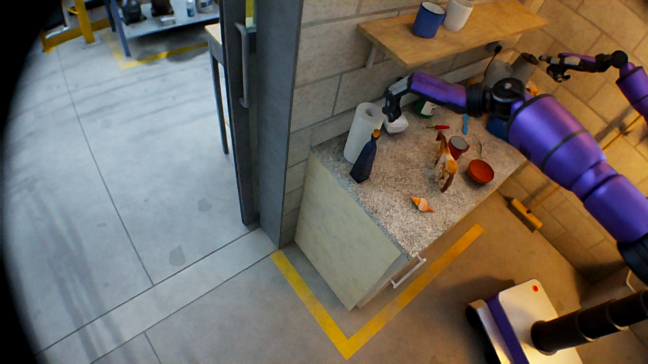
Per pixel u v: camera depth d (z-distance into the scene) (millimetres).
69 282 1504
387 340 1761
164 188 1950
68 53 2407
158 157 2063
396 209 1159
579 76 1786
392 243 1115
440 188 1269
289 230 1798
